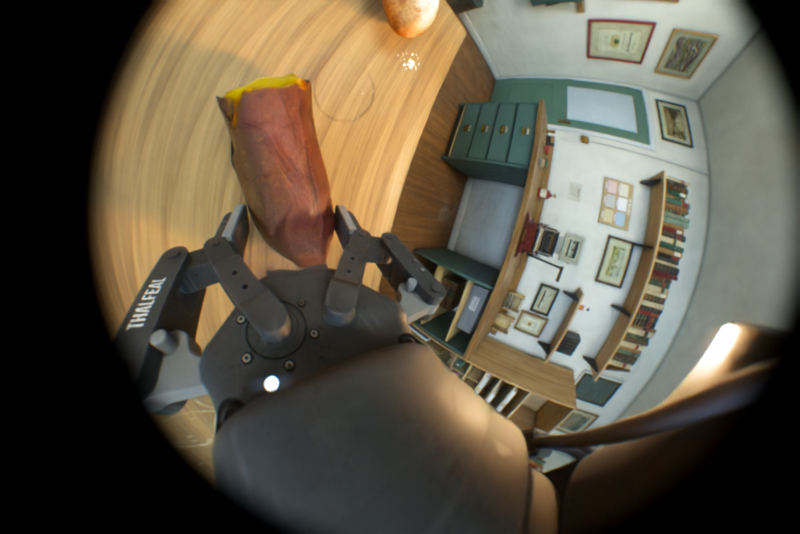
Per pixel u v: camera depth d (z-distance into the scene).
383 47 0.129
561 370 1.010
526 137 1.153
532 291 1.453
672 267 0.613
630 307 0.806
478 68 1.640
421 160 1.373
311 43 0.075
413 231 1.502
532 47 1.261
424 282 0.088
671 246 0.642
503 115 1.276
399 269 0.096
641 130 0.974
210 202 0.050
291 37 0.060
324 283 0.058
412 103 0.191
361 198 0.174
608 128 1.197
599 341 0.958
